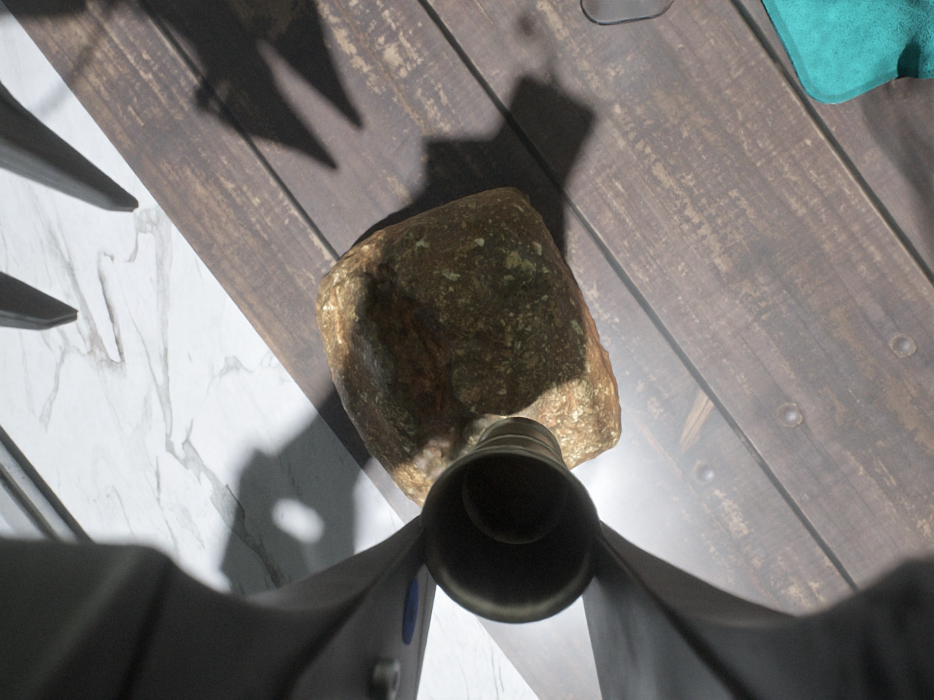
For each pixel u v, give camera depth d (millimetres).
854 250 270
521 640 316
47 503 337
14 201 317
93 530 340
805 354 279
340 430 312
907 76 258
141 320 318
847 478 285
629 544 96
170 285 313
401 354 220
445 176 287
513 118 280
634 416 293
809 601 295
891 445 280
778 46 262
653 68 270
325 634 59
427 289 213
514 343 212
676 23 266
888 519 285
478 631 320
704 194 275
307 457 317
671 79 269
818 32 258
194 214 305
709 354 284
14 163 83
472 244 221
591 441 236
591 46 272
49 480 338
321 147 293
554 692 318
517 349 212
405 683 96
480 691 324
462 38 278
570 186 281
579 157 279
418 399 221
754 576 297
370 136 289
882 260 269
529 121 279
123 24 296
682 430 291
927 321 271
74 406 330
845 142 265
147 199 308
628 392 291
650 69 270
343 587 72
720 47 265
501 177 284
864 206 267
